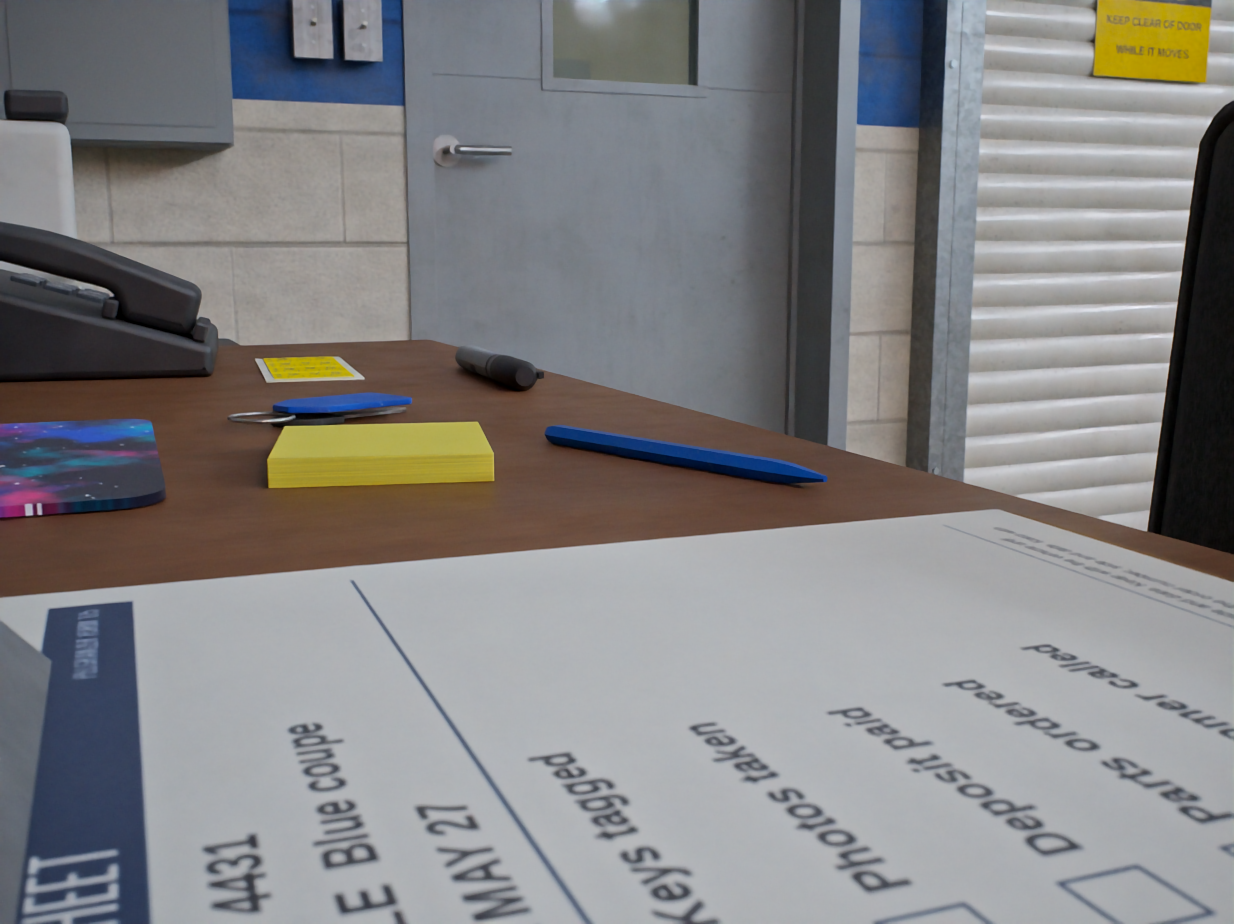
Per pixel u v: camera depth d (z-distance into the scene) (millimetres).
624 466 478
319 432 492
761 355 3015
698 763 198
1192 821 179
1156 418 3272
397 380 756
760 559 322
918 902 157
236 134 2320
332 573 308
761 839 173
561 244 2771
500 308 2737
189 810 182
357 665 243
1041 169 3003
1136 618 273
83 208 2237
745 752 202
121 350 753
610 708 221
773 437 547
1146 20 3053
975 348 3003
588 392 700
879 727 213
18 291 764
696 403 2964
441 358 889
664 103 2817
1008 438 3089
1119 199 3110
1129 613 277
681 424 583
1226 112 563
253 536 367
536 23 2673
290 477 436
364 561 339
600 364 2851
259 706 222
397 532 372
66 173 1001
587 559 322
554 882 162
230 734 209
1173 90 3126
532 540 362
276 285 2389
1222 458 551
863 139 2856
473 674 238
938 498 421
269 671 239
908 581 302
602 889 160
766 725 214
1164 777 193
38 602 284
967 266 2920
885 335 2961
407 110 2432
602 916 154
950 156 2855
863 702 224
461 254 2684
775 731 211
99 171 2238
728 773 195
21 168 985
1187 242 580
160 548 353
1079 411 3160
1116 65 3038
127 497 400
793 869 165
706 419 599
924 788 189
